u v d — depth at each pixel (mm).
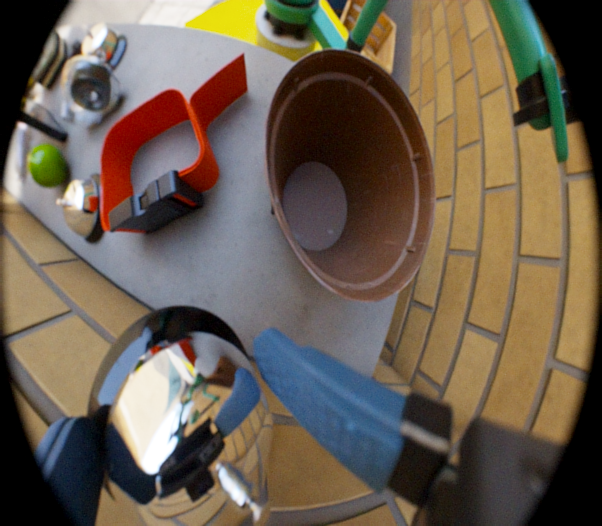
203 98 120
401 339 343
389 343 376
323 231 195
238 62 117
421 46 400
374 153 131
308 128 126
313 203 189
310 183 187
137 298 151
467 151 233
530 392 70
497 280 155
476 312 183
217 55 145
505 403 97
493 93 153
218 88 125
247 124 166
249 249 180
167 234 155
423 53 386
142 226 120
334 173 192
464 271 223
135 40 103
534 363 75
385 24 496
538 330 79
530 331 89
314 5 160
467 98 222
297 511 64
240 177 171
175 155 149
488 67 151
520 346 99
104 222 91
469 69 203
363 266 124
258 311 188
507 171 143
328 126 131
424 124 383
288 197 182
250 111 165
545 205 80
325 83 87
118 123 88
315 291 202
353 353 225
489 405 119
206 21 199
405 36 518
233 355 54
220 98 138
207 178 138
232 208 172
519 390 84
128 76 112
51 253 76
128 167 128
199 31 132
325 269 110
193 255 166
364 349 229
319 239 195
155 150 141
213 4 589
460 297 221
